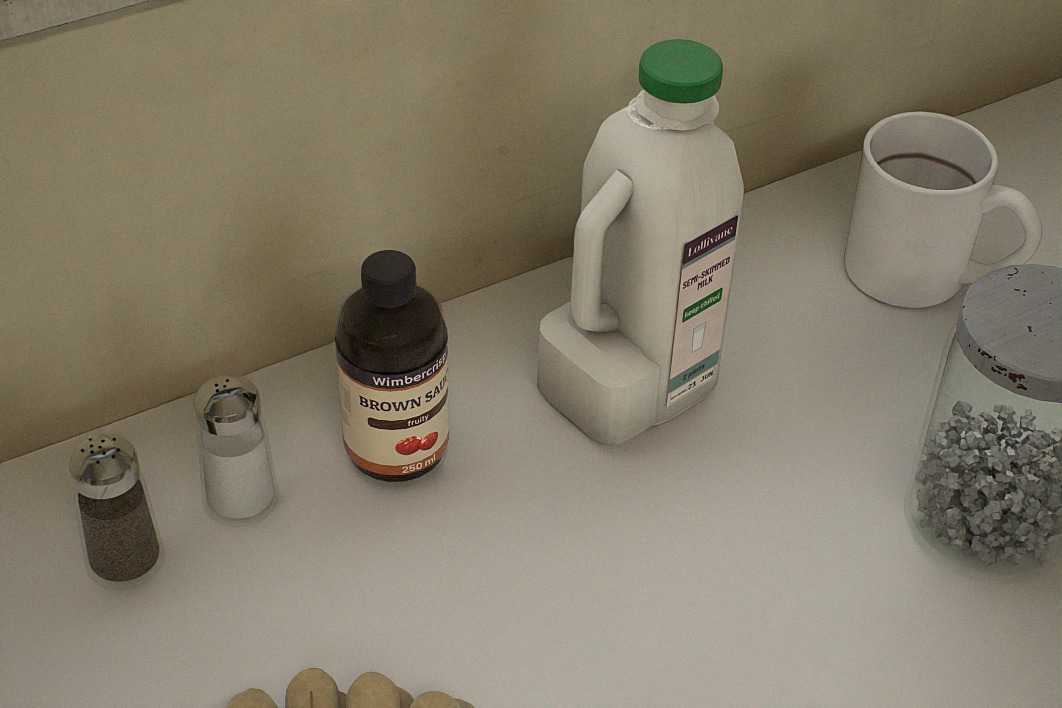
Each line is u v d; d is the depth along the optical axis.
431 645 0.871
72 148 0.884
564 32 1.009
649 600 0.895
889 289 1.051
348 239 1.025
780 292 1.070
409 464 0.930
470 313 1.049
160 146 0.912
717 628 0.883
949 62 1.218
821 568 0.913
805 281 1.078
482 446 0.970
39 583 0.893
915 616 0.892
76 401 0.995
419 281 1.080
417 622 0.881
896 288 1.049
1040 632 0.887
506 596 0.894
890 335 1.044
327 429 0.976
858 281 1.066
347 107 0.961
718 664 0.867
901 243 1.024
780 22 1.100
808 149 1.198
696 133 0.867
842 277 1.081
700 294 0.922
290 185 0.975
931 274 1.038
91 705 0.840
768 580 0.906
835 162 1.166
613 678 0.859
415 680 0.856
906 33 1.173
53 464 0.952
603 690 0.854
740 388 1.008
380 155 0.996
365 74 0.952
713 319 0.947
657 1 1.032
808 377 1.016
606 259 0.924
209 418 0.872
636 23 1.035
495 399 0.997
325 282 1.038
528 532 0.926
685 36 1.064
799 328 1.047
